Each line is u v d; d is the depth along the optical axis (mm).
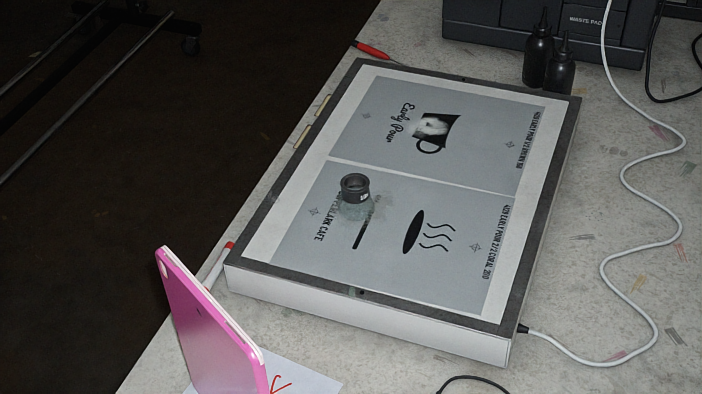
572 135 1255
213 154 2735
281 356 1034
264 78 3043
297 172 1194
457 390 989
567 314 1066
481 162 1195
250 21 3337
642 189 1230
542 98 1300
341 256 1071
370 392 992
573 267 1124
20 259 2420
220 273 1140
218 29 3302
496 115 1273
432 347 1029
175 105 2942
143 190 2619
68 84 3061
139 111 2924
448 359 1022
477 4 1461
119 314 2254
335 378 1008
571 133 1234
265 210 1139
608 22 1396
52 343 2192
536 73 1396
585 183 1245
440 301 1010
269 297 1086
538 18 1437
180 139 2800
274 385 1004
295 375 1013
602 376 996
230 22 3337
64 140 2819
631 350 1022
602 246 1150
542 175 1169
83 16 3083
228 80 3042
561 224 1184
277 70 3077
